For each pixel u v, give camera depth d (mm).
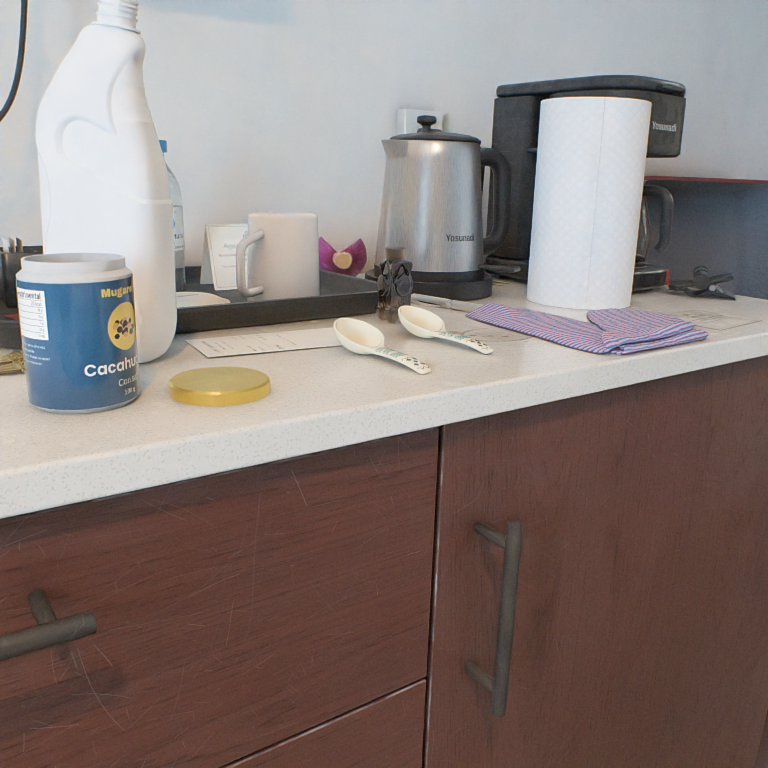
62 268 410
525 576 622
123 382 443
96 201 510
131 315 445
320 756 533
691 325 681
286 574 476
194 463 405
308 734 521
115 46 490
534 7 1190
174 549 425
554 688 689
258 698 487
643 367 626
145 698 437
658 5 1358
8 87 794
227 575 450
